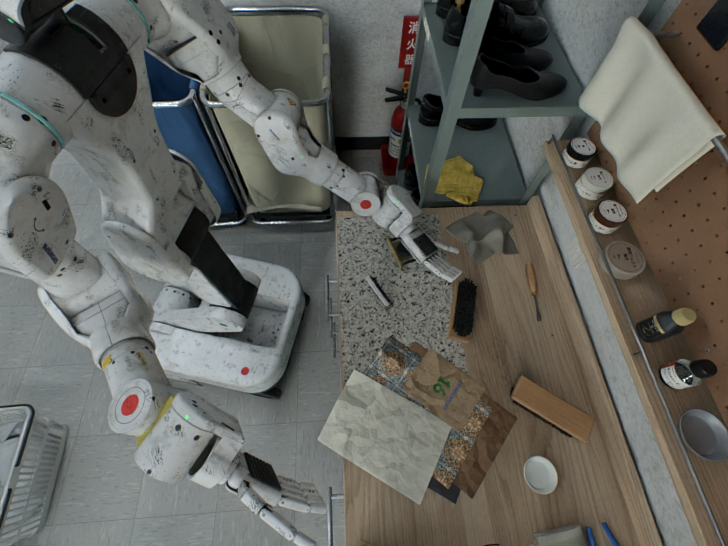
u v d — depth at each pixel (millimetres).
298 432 1592
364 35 1745
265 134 771
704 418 601
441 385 896
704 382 638
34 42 447
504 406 884
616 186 800
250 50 1726
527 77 904
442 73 914
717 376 597
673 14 648
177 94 1897
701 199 612
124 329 615
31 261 461
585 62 917
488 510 784
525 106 867
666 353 660
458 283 1009
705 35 549
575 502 796
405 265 1053
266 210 1902
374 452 826
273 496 547
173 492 1475
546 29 955
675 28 646
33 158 439
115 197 694
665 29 665
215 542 1404
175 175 754
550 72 883
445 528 767
